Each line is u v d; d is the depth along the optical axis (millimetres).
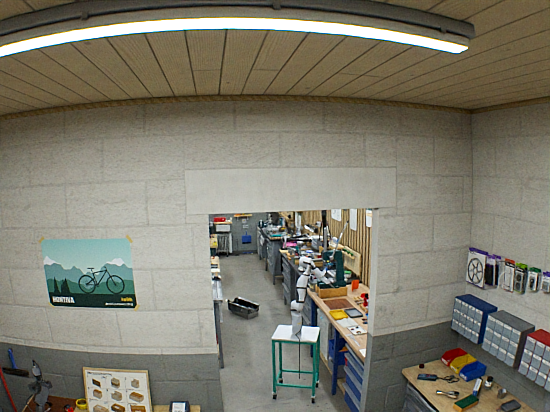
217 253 9883
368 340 2346
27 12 622
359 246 4498
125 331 1998
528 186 1761
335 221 5359
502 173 1992
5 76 1048
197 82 1632
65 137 1838
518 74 1229
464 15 774
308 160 2096
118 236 1948
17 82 1165
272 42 1112
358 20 771
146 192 1957
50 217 1861
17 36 630
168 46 1082
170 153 1960
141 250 1978
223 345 4639
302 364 4119
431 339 2375
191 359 2084
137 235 1967
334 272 4816
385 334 2296
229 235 9662
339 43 1119
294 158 2081
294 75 1568
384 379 2339
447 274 2341
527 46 893
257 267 8620
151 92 1762
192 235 2024
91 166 1884
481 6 697
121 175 1922
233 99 1976
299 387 3316
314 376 3269
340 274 3987
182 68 1367
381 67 1391
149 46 1060
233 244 9936
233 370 3984
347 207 2162
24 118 1771
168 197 1980
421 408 2049
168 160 1961
